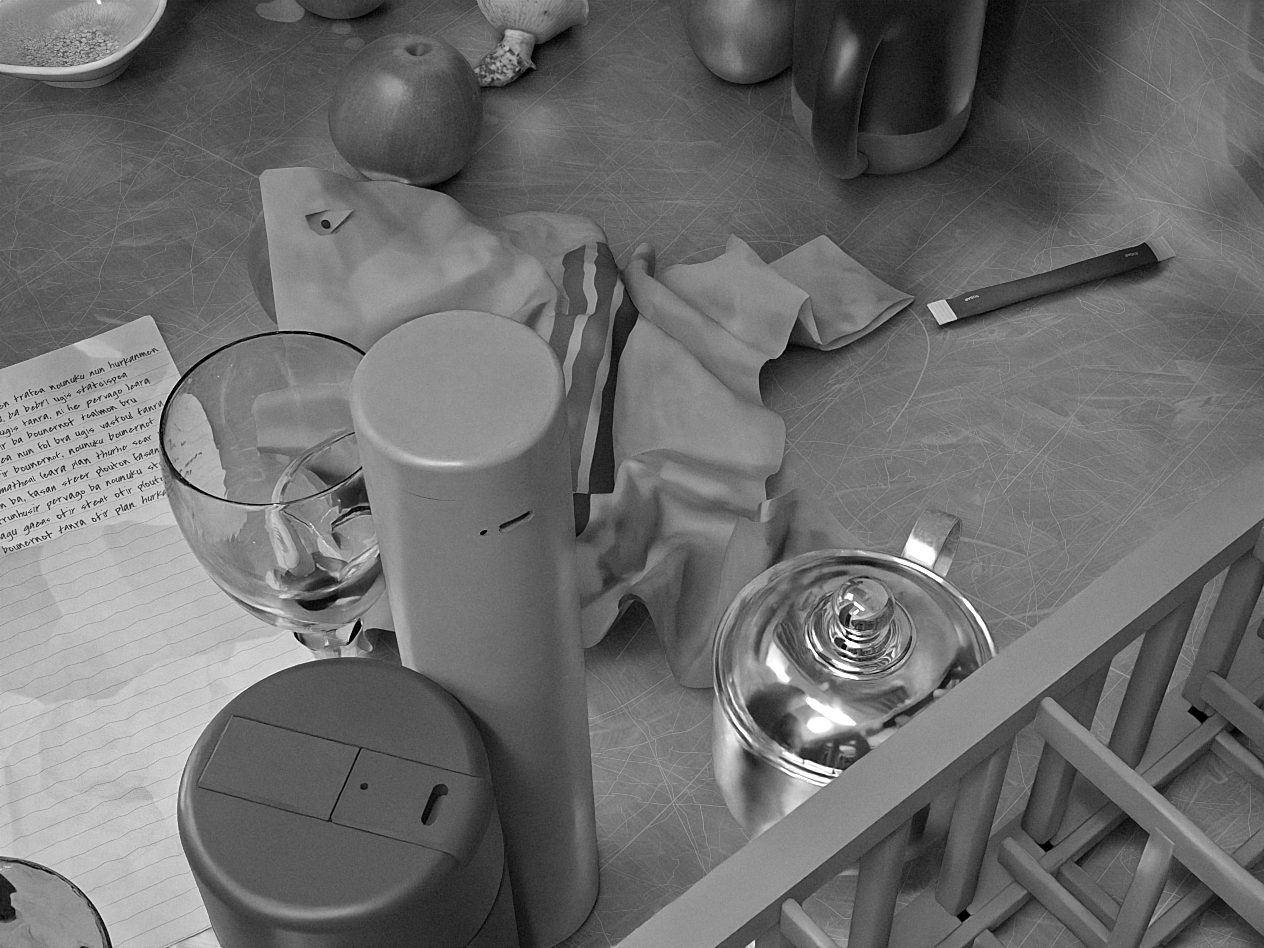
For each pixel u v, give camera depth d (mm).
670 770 657
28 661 689
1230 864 480
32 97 895
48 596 708
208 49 915
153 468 747
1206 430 749
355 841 459
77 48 904
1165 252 806
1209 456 741
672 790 652
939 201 836
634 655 687
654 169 854
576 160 859
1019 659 516
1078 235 821
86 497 738
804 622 580
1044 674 513
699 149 862
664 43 911
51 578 713
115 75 901
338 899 449
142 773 659
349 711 482
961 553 713
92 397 772
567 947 616
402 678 488
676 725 668
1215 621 618
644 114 878
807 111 836
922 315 793
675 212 835
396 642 693
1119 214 829
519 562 456
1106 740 661
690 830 642
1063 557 711
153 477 744
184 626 699
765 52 855
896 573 594
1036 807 609
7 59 888
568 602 488
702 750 661
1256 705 656
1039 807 607
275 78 900
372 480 443
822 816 487
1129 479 734
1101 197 836
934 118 819
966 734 501
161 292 810
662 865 634
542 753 524
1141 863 511
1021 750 659
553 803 548
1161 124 801
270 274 743
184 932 621
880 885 535
